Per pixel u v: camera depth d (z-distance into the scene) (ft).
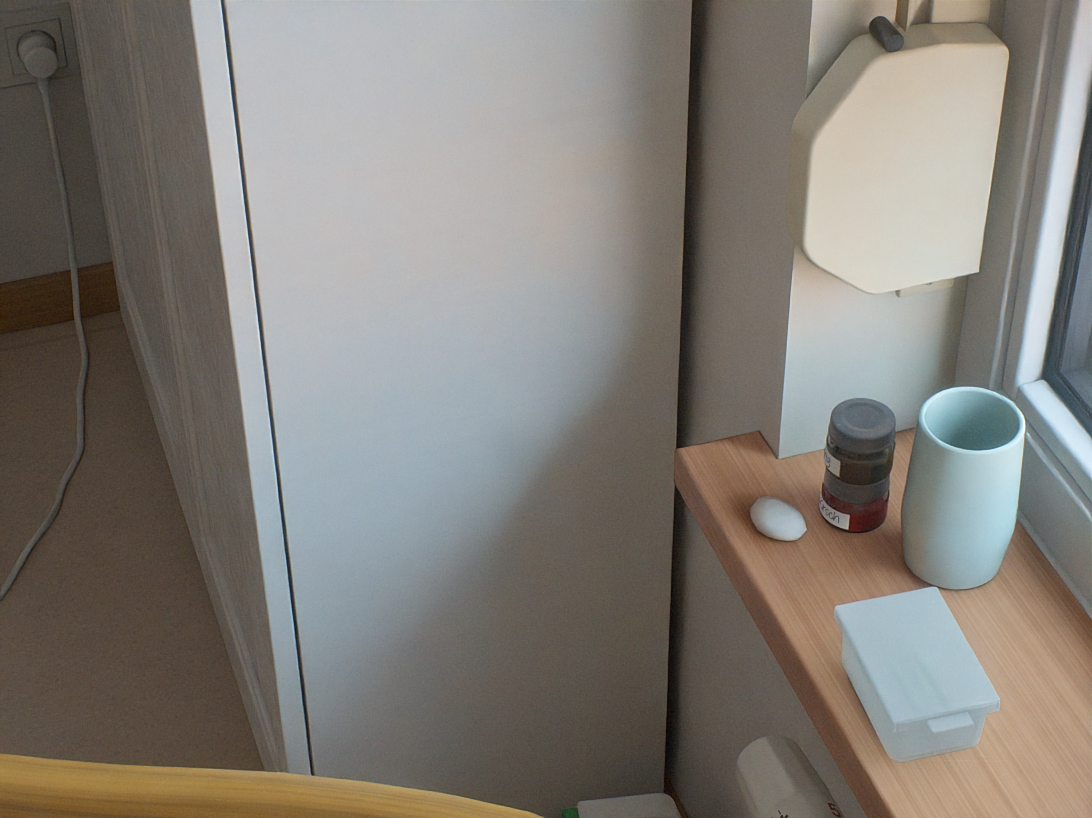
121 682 6.660
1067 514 4.339
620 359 4.980
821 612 4.331
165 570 7.030
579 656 5.545
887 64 3.992
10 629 6.836
